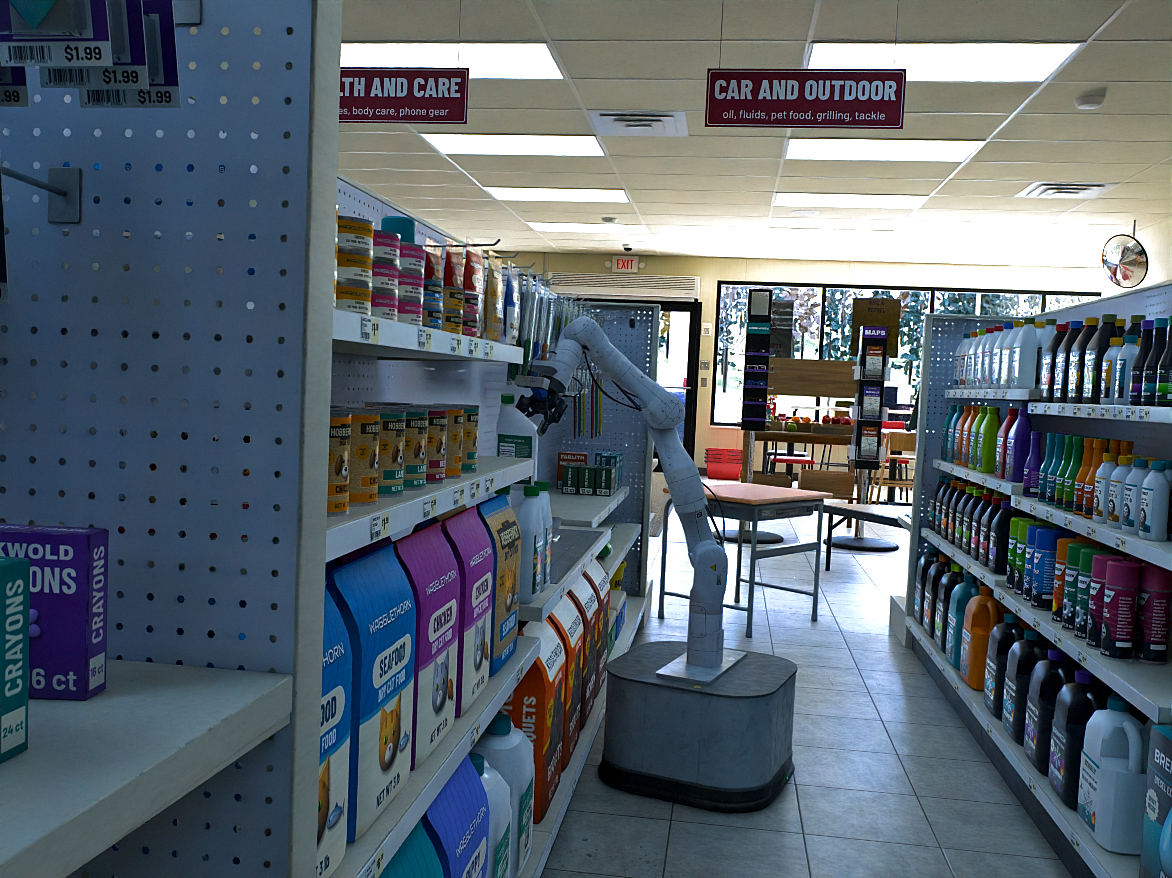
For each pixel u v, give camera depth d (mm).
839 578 6009
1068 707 2384
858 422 7250
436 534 1498
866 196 8402
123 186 793
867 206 8839
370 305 1250
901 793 2774
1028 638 2844
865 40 4741
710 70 4286
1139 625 2283
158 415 800
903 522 4601
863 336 7214
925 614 4069
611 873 2244
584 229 10875
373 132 6965
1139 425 3024
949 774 2931
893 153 6888
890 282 12377
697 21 4596
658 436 2807
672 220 10056
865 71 4202
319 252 799
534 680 2127
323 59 787
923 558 4250
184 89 783
